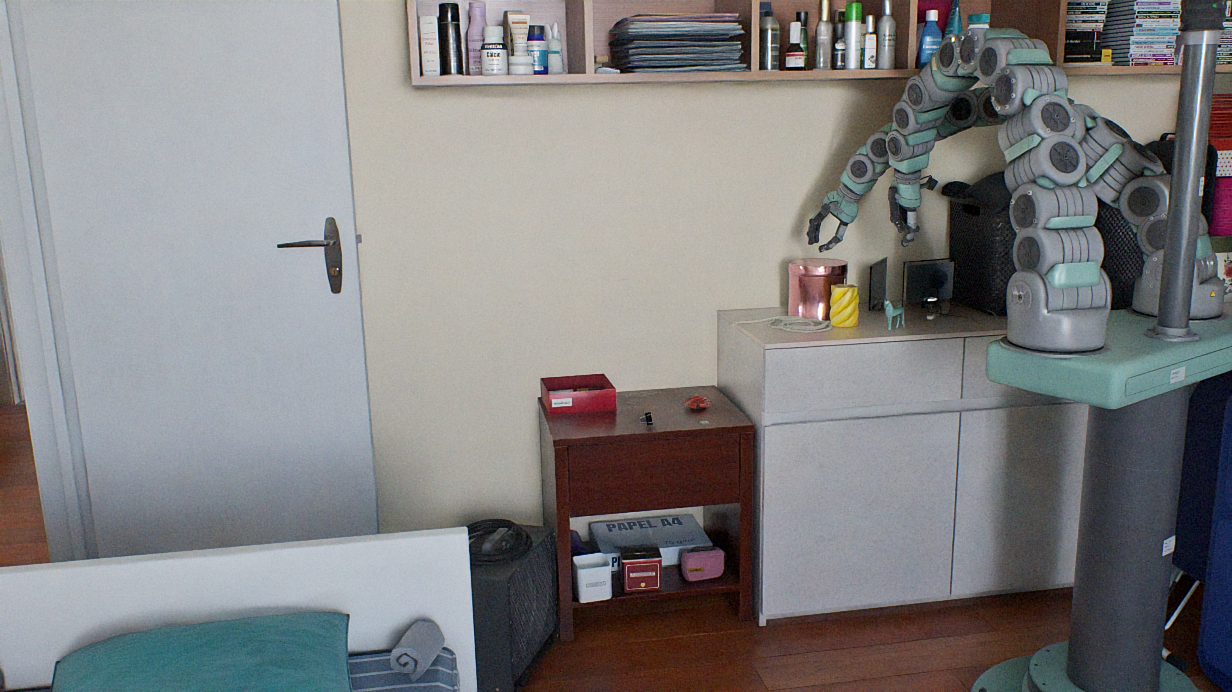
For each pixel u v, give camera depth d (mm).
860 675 2411
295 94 2441
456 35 2324
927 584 2682
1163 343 1859
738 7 2481
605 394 2684
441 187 2669
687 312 2859
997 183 2686
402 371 2755
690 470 2553
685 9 2677
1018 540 2702
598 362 2845
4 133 2435
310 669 1342
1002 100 1880
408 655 1496
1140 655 2011
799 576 2611
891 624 2641
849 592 2646
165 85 2411
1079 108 2154
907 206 2370
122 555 2650
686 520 2913
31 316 2533
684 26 2388
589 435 2492
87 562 1530
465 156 2663
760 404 2522
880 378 2532
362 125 2602
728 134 2772
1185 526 2499
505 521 2502
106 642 1421
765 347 2461
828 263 2726
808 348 2481
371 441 2653
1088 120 2125
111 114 2414
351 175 2511
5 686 1532
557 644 2575
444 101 2625
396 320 2723
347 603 1598
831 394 2518
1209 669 2313
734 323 2684
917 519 2635
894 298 2960
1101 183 2128
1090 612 2040
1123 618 2000
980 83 2866
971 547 2682
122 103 2411
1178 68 2598
